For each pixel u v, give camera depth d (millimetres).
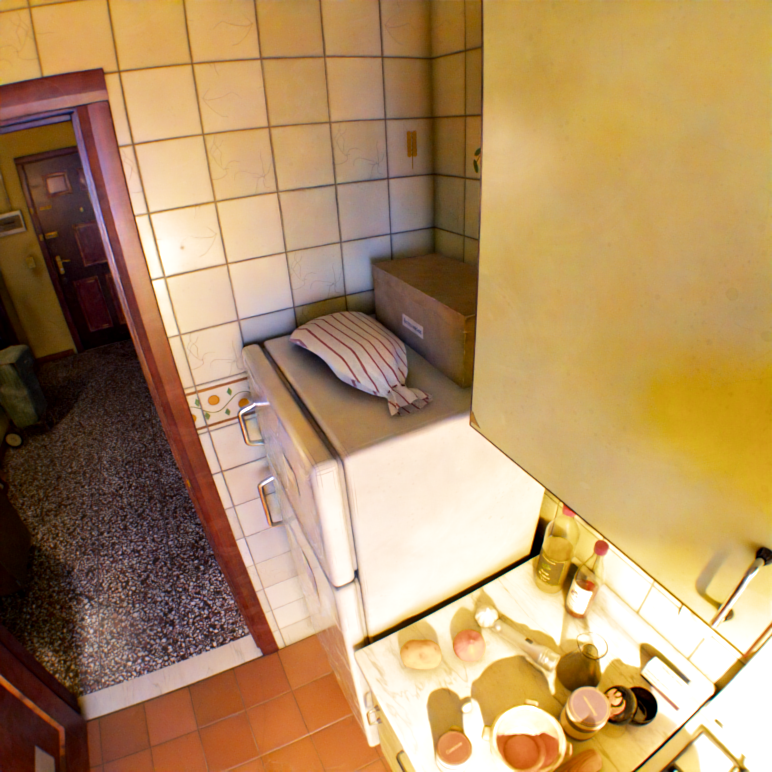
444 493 907
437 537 967
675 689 783
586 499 576
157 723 1532
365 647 995
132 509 2595
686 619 812
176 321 1065
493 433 736
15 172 3646
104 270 4452
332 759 1435
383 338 955
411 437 793
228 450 1289
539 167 492
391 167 1143
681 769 678
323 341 977
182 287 1035
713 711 744
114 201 881
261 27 858
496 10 461
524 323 596
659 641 880
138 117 834
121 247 928
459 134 1060
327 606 1087
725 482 389
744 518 376
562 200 478
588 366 515
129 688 1651
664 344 417
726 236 332
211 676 1719
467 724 828
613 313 463
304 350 1098
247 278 1100
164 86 830
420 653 927
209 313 1094
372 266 1154
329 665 1764
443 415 833
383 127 1084
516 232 559
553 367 569
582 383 531
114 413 3552
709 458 400
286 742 1490
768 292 313
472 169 1059
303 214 1094
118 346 4745
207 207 983
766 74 260
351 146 1071
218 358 1156
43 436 3298
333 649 1326
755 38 255
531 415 636
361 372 894
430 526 936
